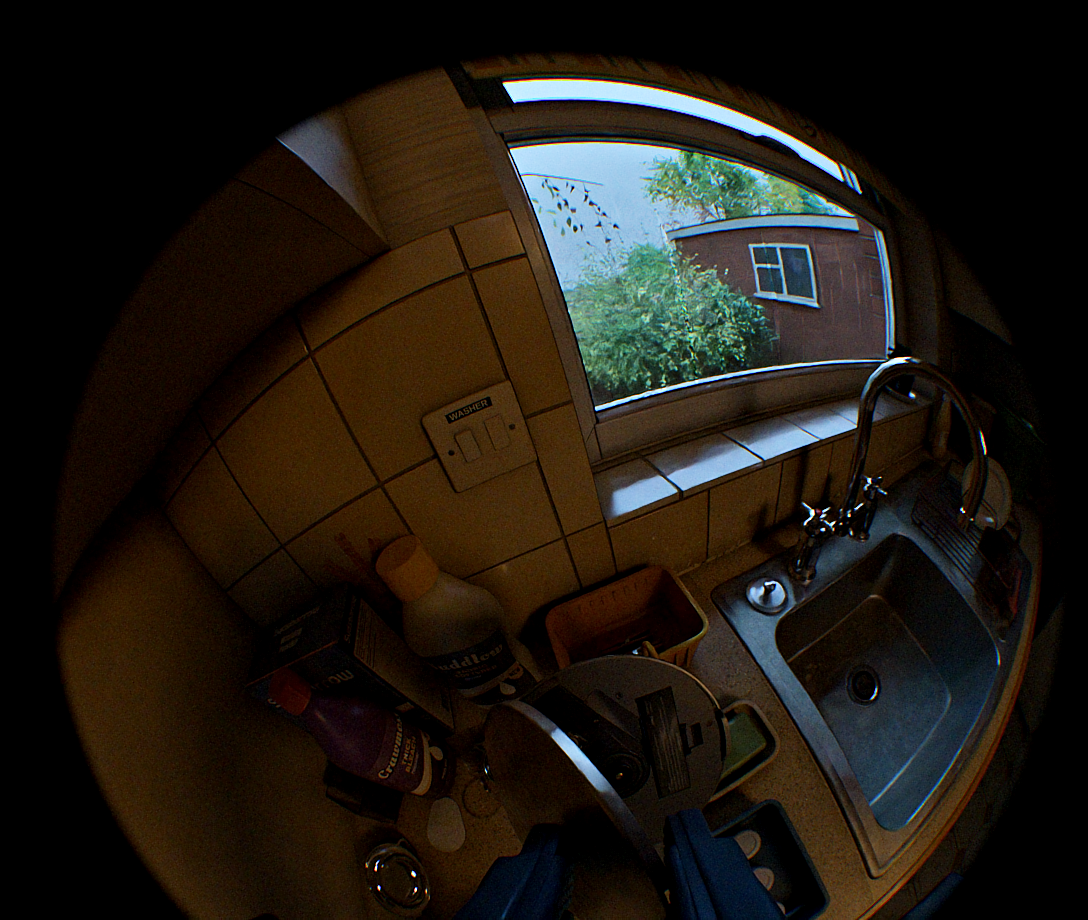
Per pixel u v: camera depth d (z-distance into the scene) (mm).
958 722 185
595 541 419
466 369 253
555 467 341
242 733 236
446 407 262
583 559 433
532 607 464
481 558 388
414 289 191
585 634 472
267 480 244
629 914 59
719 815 263
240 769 203
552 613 430
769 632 393
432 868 279
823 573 418
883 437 451
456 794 355
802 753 272
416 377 244
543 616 482
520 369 267
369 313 191
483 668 359
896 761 279
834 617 489
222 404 173
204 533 236
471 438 283
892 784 254
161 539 182
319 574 332
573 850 80
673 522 436
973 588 249
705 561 506
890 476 499
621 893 61
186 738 144
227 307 72
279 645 287
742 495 440
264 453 226
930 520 385
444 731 405
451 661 336
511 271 204
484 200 151
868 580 465
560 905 55
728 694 360
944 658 305
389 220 139
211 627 249
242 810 169
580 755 79
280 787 250
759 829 231
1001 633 159
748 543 510
